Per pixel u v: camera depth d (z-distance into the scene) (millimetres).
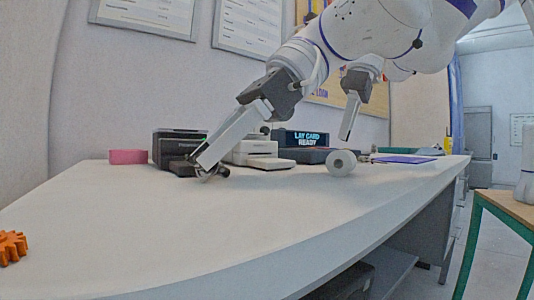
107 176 288
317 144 748
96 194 190
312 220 159
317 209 187
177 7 623
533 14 353
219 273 93
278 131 641
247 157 480
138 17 552
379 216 196
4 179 213
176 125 648
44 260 69
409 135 1492
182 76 654
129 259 89
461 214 2355
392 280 989
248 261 103
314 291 730
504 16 2597
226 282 95
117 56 530
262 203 203
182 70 653
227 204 196
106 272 75
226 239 124
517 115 3563
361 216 173
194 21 656
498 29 2537
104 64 510
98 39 493
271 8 863
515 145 3611
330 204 202
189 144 399
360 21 245
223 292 94
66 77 448
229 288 96
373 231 190
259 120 289
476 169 3618
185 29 646
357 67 509
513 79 3593
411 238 936
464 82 4631
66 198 163
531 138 484
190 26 655
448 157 921
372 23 236
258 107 281
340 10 263
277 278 116
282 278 118
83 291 59
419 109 1429
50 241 87
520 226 380
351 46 287
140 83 576
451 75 1298
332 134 1137
